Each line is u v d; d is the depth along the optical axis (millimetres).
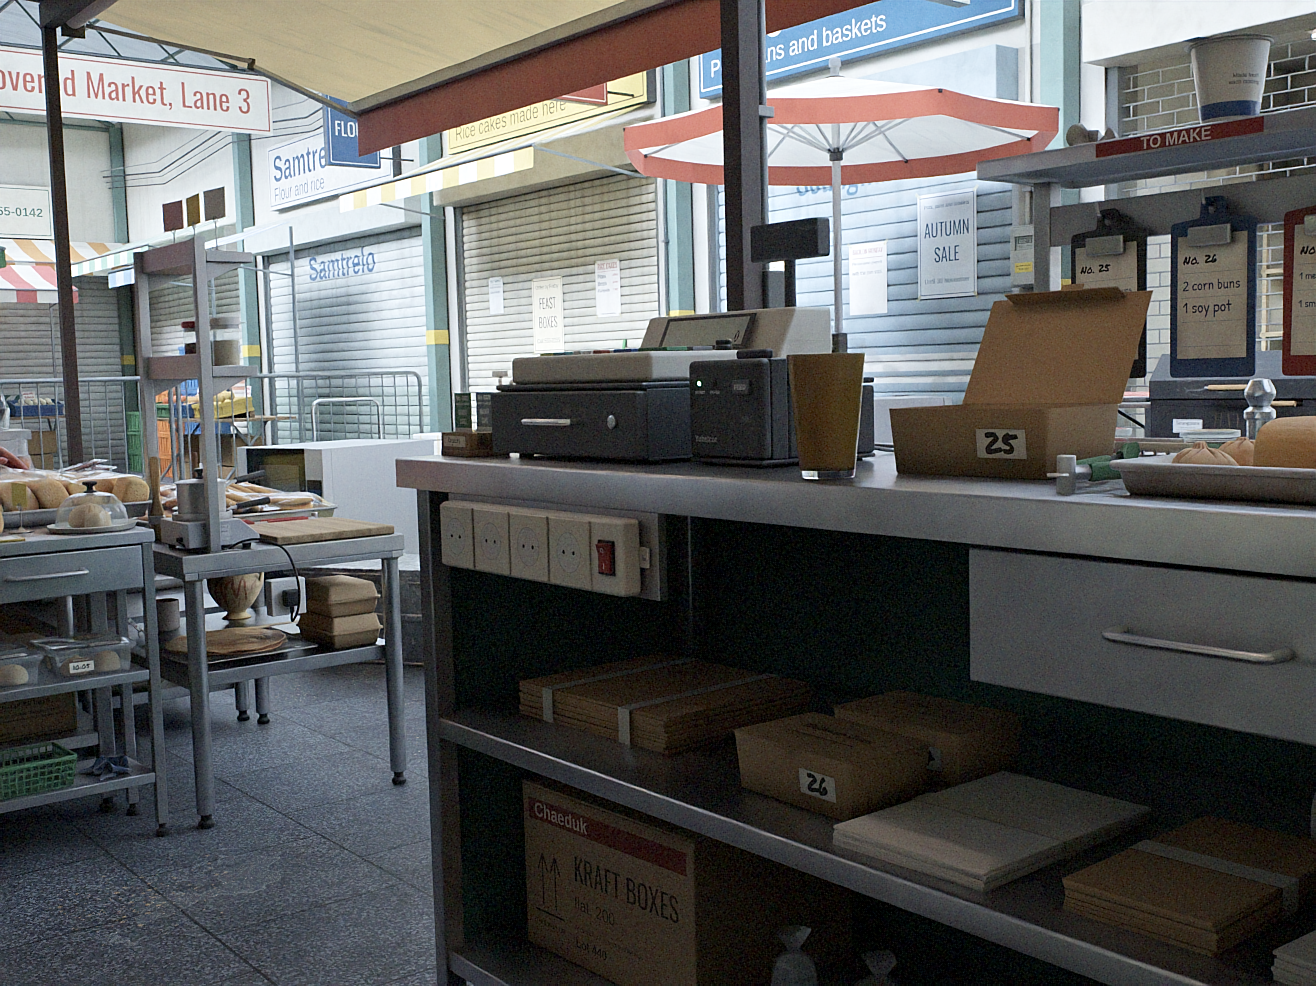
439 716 2132
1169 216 1639
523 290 11244
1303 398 5351
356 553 3384
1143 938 1247
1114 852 1467
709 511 1550
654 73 9638
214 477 3161
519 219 11207
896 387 8228
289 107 14233
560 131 9914
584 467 1772
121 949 2522
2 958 2496
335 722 4161
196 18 5648
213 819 3213
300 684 4698
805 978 2029
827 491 1404
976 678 1284
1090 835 1477
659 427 1793
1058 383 1532
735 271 2583
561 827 2099
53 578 2929
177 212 3397
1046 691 1225
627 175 10069
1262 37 1527
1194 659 1111
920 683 2094
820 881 2039
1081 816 1526
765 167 2611
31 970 2441
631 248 10101
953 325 7868
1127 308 1508
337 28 5536
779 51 8571
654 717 1907
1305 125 1409
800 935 2017
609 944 2029
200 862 2971
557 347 10917
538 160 10504
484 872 2242
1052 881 1389
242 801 3397
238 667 3261
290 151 14077
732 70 2548
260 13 5492
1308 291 1496
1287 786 1658
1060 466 1248
